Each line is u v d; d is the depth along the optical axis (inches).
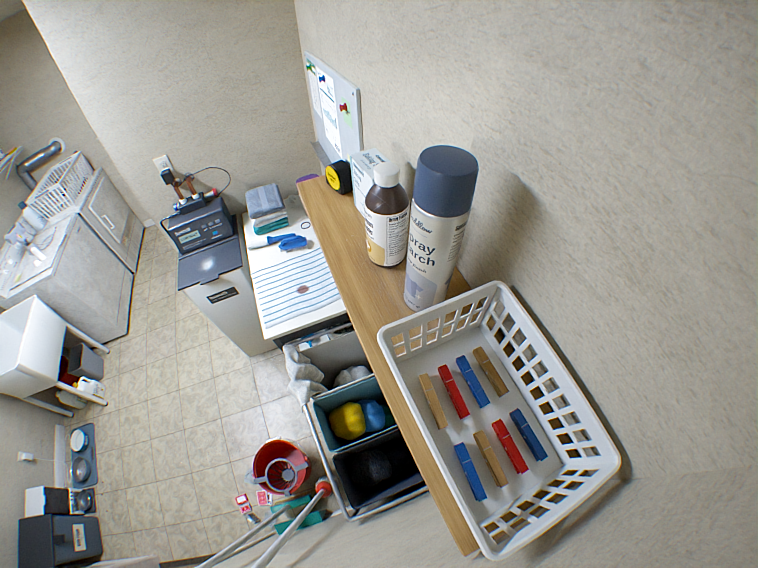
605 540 6.27
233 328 63.32
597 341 9.87
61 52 21.29
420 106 16.02
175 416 65.48
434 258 13.18
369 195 15.43
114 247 82.14
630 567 4.39
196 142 43.71
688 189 5.11
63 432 57.32
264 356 76.74
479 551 10.87
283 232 54.57
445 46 11.58
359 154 19.33
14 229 46.52
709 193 4.60
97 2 19.67
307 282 47.63
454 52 11.26
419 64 14.15
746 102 3.01
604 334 9.45
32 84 46.71
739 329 4.51
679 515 4.82
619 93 5.84
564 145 8.49
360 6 16.84
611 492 9.05
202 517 51.19
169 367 73.63
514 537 8.03
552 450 12.42
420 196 11.02
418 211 11.62
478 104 11.56
